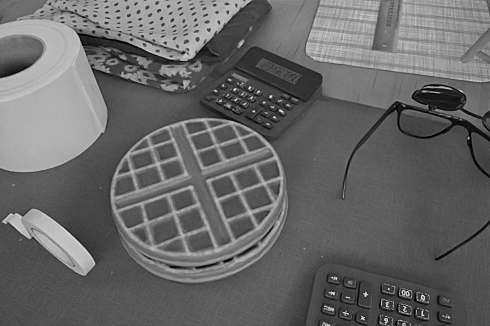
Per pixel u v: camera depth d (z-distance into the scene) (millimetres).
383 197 427
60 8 659
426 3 673
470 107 511
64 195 449
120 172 416
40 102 415
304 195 433
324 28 638
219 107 515
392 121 499
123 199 395
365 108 516
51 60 433
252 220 371
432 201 421
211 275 363
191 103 538
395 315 338
